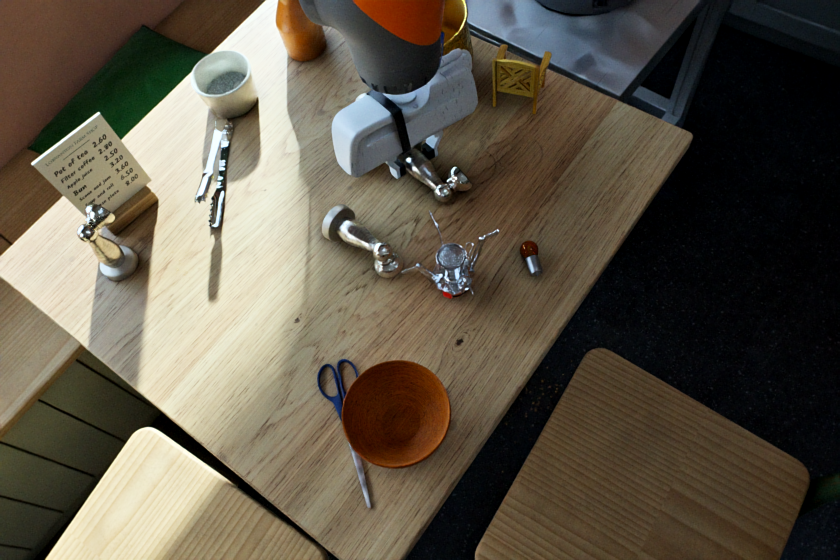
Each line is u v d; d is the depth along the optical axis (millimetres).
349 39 737
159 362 865
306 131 1001
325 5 703
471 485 1471
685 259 1642
